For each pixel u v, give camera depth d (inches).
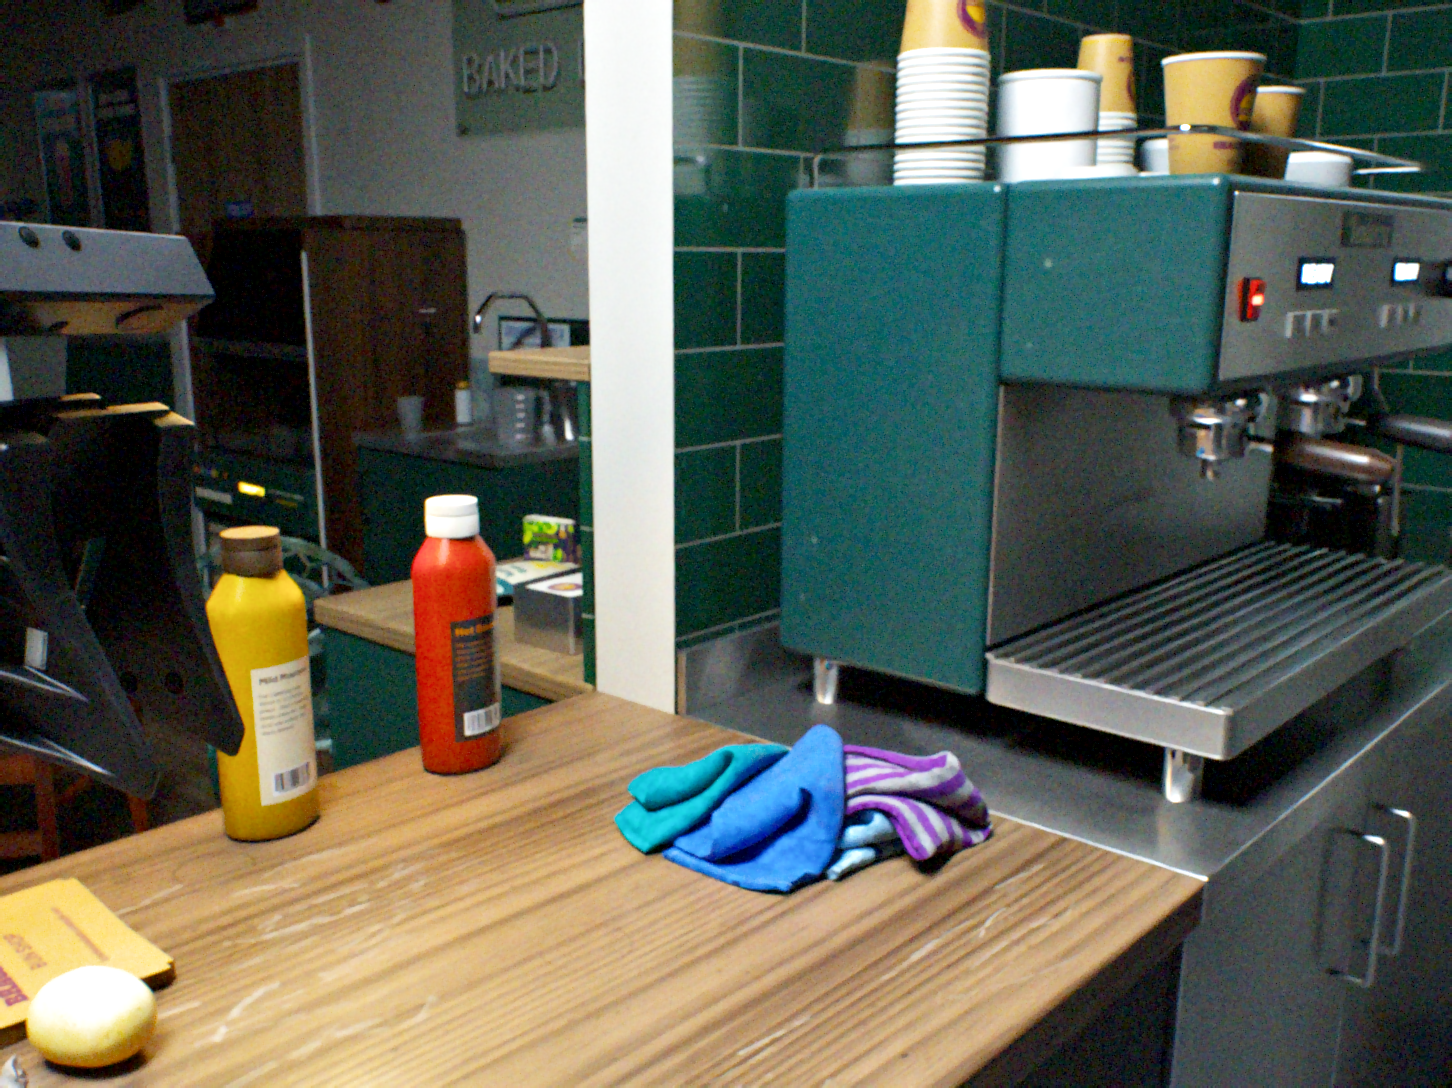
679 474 54.11
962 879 41.26
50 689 17.14
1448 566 80.25
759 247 55.50
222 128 191.38
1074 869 41.96
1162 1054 43.63
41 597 16.64
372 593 75.80
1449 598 63.45
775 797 41.44
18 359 17.46
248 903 39.57
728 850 41.35
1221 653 50.53
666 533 54.66
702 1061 31.89
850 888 40.65
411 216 150.07
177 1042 32.59
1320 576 63.06
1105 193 44.20
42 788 104.88
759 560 58.78
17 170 240.59
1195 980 43.48
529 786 48.36
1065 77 53.21
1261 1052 50.11
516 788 48.17
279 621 42.47
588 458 57.37
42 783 104.81
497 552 131.79
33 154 234.97
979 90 51.22
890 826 41.99
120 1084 30.93
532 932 37.94
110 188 216.97
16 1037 32.48
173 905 39.43
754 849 42.08
